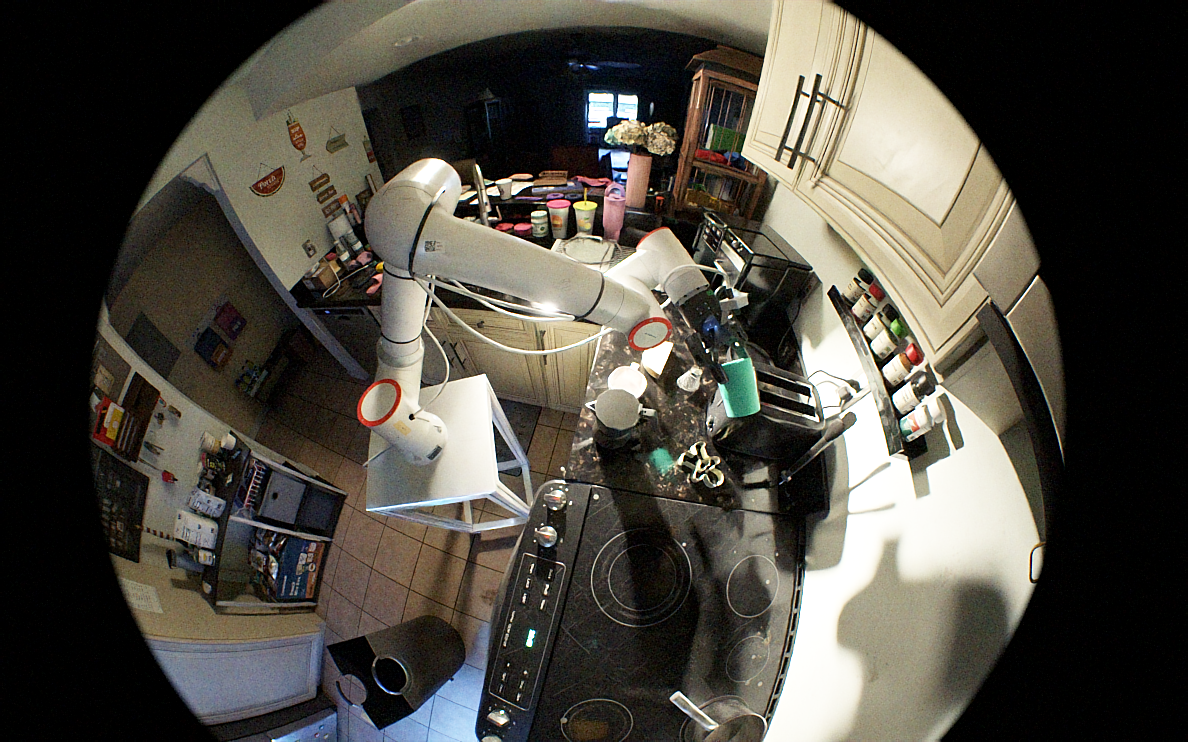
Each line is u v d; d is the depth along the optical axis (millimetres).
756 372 541
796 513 566
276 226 708
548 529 568
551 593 503
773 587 478
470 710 871
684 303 451
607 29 779
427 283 417
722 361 795
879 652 169
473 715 856
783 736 222
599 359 788
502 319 1017
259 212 551
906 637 132
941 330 90
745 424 538
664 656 426
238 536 739
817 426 478
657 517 576
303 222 875
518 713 360
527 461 1440
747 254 583
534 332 1044
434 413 708
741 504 588
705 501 595
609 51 1427
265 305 1453
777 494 594
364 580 1187
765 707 318
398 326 445
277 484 880
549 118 4624
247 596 619
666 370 773
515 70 2368
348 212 1112
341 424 1683
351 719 650
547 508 609
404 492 601
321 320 1202
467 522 1281
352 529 1330
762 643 413
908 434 254
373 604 1123
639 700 375
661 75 2474
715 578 504
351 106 630
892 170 85
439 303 324
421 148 2481
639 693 384
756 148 405
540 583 520
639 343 450
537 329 1020
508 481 1528
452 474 629
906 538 232
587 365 1172
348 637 983
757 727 259
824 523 478
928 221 71
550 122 4735
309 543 1077
